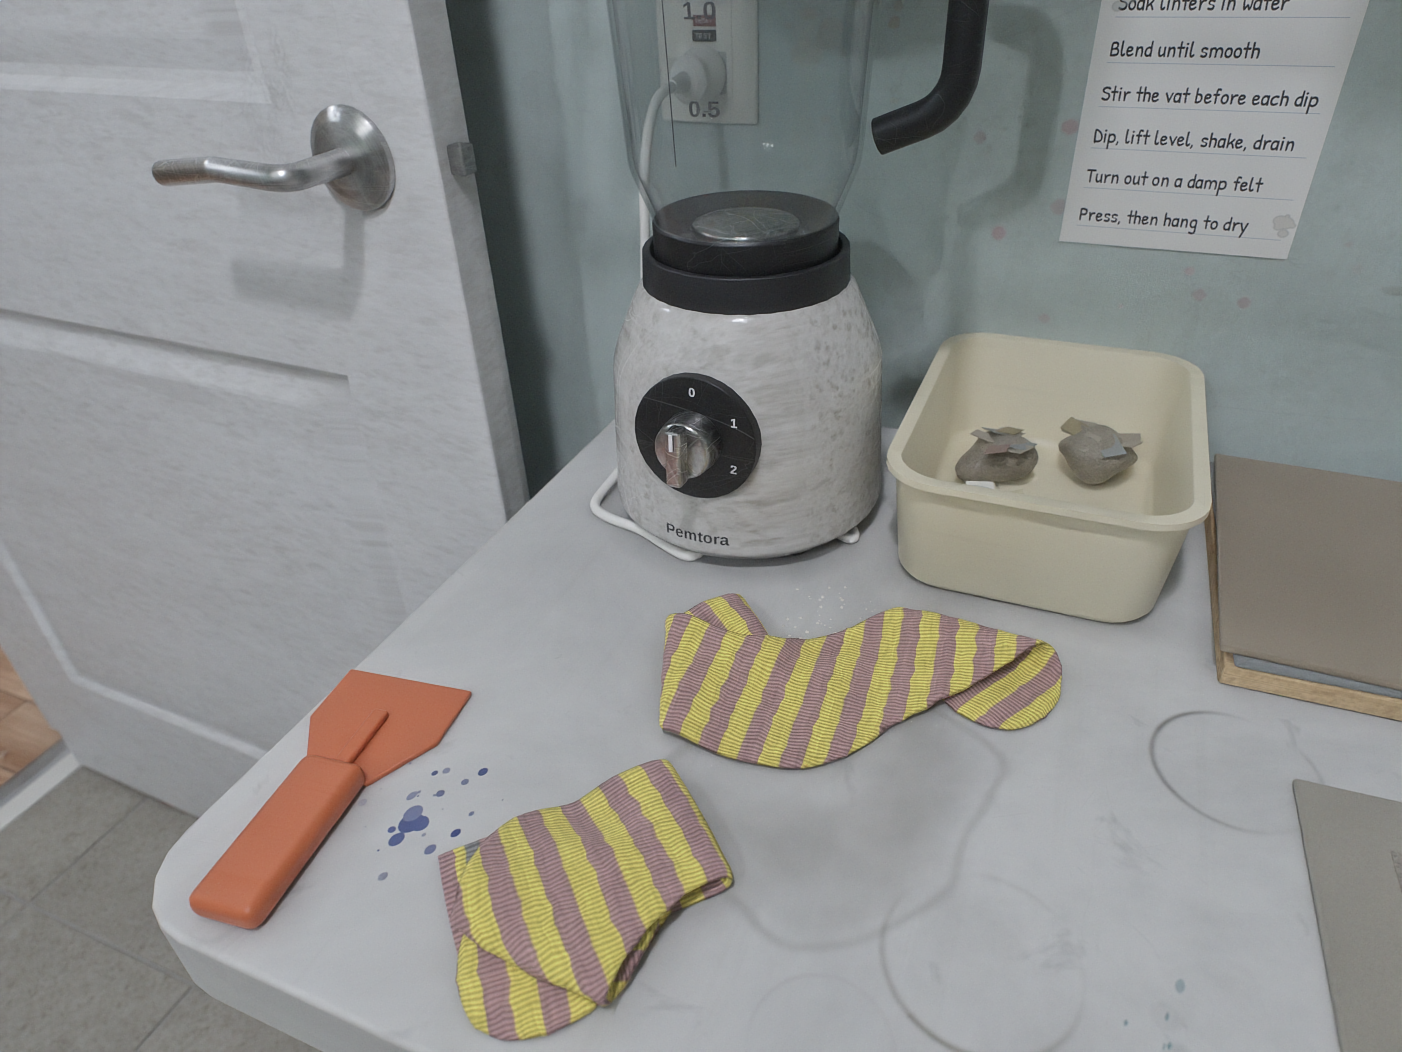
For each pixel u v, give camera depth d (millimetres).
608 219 699
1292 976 330
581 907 342
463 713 453
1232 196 533
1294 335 560
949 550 498
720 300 474
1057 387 623
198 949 356
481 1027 323
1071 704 444
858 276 647
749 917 357
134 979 1146
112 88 646
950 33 416
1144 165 542
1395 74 477
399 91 546
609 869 356
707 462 482
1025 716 434
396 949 351
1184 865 369
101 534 1003
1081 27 519
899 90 573
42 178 726
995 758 418
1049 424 637
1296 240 533
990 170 577
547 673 475
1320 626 454
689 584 533
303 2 541
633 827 377
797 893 365
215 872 367
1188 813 390
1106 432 587
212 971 362
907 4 546
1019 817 391
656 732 438
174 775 1284
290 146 603
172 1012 1112
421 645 497
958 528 487
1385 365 550
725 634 471
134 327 778
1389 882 355
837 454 513
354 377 694
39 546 1085
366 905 367
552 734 440
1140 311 587
